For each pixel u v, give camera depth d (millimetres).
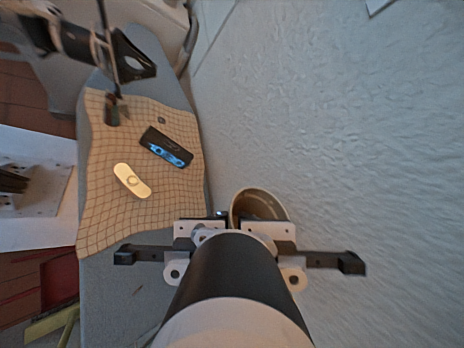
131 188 267
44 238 506
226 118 451
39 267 727
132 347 477
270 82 322
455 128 151
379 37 190
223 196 482
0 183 389
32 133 542
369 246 206
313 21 250
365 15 199
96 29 236
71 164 583
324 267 95
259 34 339
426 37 162
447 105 154
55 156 566
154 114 453
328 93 237
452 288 156
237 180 423
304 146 270
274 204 209
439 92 157
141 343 486
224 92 453
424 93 164
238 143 413
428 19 160
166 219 406
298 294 292
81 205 308
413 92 170
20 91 846
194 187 486
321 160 249
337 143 230
